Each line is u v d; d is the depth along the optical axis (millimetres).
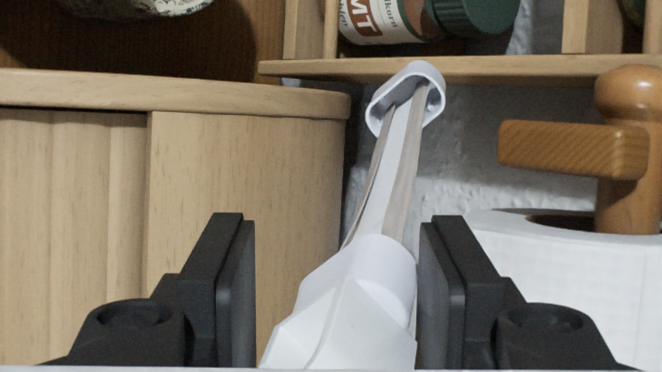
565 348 92
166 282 129
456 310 108
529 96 373
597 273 203
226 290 109
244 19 495
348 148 476
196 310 107
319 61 387
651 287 203
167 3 376
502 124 233
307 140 334
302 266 341
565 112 358
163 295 123
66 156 278
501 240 217
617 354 204
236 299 115
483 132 396
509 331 97
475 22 341
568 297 206
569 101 356
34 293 280
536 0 368
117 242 289
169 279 131
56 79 263
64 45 428
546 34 365
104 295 290
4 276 278
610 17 282
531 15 371
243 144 303
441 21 353
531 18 371
